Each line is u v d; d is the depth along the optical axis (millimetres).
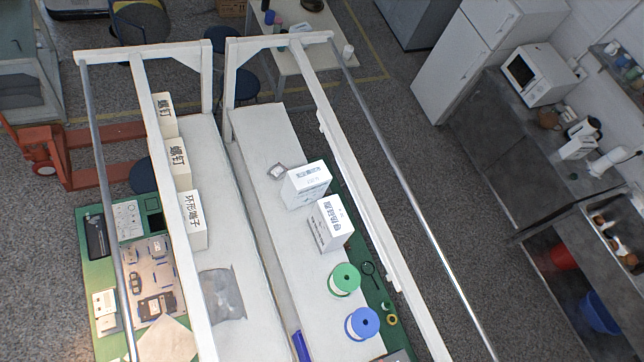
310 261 1597
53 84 3249
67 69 3512
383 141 1484
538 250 3515
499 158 3601
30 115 3071
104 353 1890
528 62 3239
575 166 3127
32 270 2682
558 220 3131
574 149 3022
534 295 3514
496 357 1179
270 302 1482
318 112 1507
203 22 4183
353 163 1394
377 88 4317
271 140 1838
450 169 3999
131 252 2107
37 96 3158
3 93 3102
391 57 4622
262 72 4037
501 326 3294
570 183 3021
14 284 2617
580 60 3317
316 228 1590
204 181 1658
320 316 1500
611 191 3083
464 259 3524
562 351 3314
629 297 2744
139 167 2635
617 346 3231
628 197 3098
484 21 3297
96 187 3060
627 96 3057
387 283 3241
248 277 1508
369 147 3890
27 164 3021
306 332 1460
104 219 2184
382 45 4689
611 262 2799
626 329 2811
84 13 3733
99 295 1959
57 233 2833
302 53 1601
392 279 1263
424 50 4812
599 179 3119
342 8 4851
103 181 1157
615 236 3239
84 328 2590
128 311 1010
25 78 3111
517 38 3277
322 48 3335
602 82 3199
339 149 1419
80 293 2683
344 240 1561
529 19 3098
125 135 3238
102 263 2081
